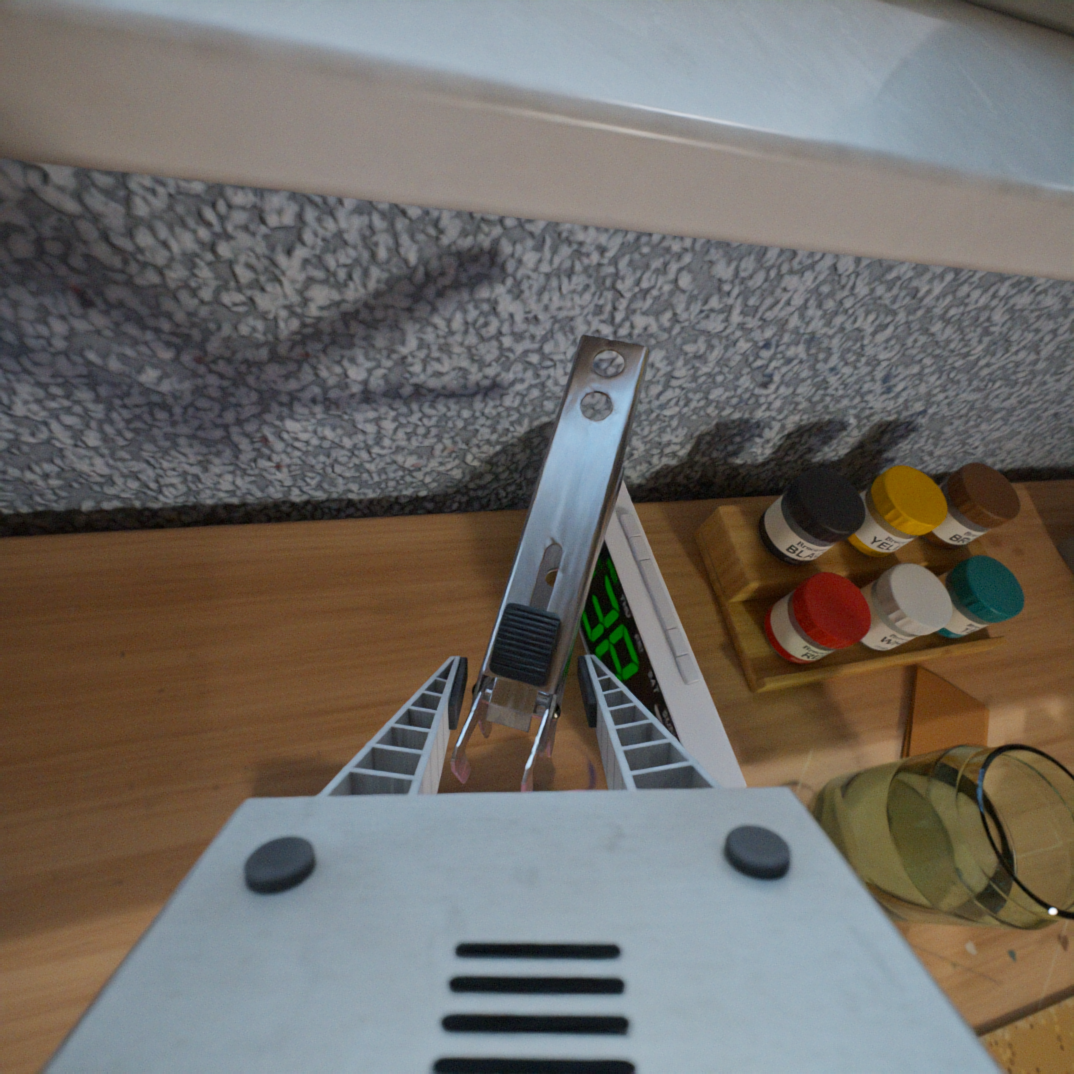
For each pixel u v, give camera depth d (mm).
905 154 165
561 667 161
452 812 65
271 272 212
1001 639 390
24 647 257
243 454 290
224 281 211
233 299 217
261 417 272
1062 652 423
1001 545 458
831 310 293
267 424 277
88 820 236
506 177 141
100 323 213
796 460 424
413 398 284
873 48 198
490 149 134
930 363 352
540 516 173
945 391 384
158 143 119
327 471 316
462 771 163
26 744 242
